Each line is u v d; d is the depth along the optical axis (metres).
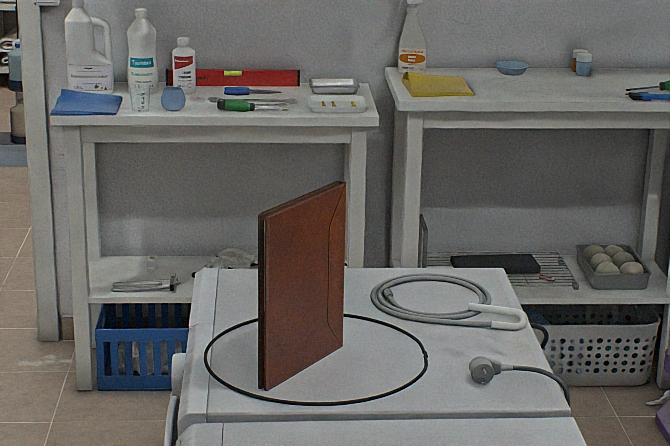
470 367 2.107
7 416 3.751
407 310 2.354
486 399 2.052
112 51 3.943
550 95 3.703
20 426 3.697
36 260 4.136
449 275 2.514
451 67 4.016
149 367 3.968
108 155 4.049
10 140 6.075
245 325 2.300
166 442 2.245
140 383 3.905
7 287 4.649
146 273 3.991
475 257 4.034
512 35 3.994
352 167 3.718
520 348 2.232
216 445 1.907
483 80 3.862
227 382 2.090
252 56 3.971
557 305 4.218
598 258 4.000
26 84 3.949
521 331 2.298
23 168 5.972
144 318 4.225
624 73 3.980
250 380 2.098
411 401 2.040
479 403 2.038
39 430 3.677
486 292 2.438
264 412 1.999
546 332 2.501
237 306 2.378
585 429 3.741
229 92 3.832
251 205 4.129
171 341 3.867
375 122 3.646
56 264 4.158
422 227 3.928
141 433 3.671
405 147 3.712
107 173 4.068
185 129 3.666
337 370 2.138
